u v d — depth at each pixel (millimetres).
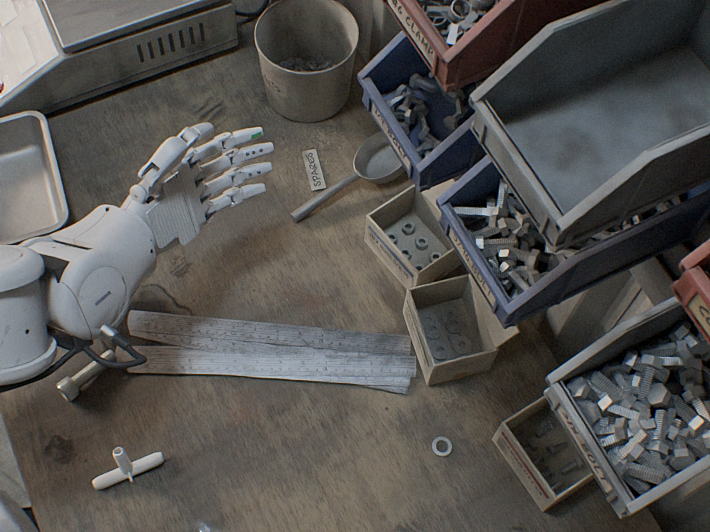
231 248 1060
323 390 982
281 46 1161
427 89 727
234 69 1187
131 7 1080
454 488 936
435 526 916
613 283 902
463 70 571
